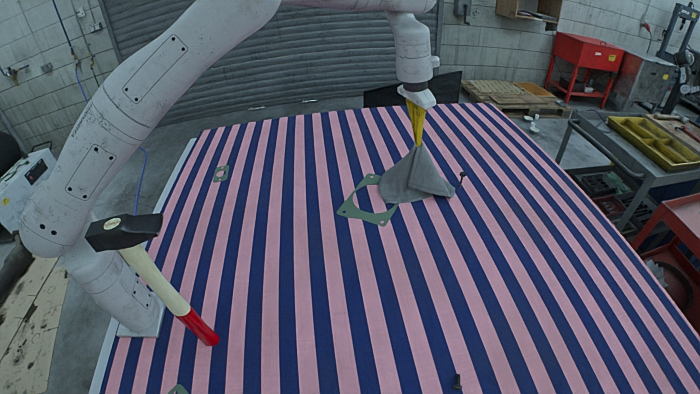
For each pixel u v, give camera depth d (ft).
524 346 1.503
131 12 7.314
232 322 1.715
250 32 1.035
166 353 1.525
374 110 3.822
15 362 3.349
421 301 1.802
